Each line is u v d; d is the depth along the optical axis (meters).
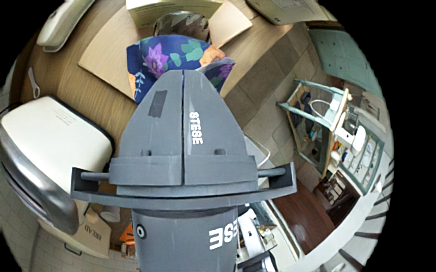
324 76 0.851
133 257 0.494
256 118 1.269
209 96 0.066
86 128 0.156
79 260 0.314
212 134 0.059
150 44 0.092
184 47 0.084
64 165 0.089
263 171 0.062
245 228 0.344
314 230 1.226
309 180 3.326
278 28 0.103
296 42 0.576
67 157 0.098
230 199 0.051
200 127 0.060
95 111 0.176
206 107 0.063
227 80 0.198
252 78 0.965
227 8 0.080
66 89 0.120
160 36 0.079
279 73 0.926
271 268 0.138
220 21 0.104
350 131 0.325
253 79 0.973
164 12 0.067
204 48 0.087
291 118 1.127
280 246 1.290
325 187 4.089
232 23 0.106
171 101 0.063
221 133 0.060
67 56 0.073
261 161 0.462
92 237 0.281
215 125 0.061
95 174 0.054
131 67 0.132
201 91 0.066
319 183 4.601
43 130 0.071
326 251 0.713
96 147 0.159
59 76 0.091
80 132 0.139
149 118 0.059
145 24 0.088
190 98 0.064
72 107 0.149
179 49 0.086
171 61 0.096
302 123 1.238
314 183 4.083
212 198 0.051
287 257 1.058
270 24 0.100
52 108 0.096
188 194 0.052
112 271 0.426
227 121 0.062
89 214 0.126
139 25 0.085
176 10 0.066
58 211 0.065
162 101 0.062
